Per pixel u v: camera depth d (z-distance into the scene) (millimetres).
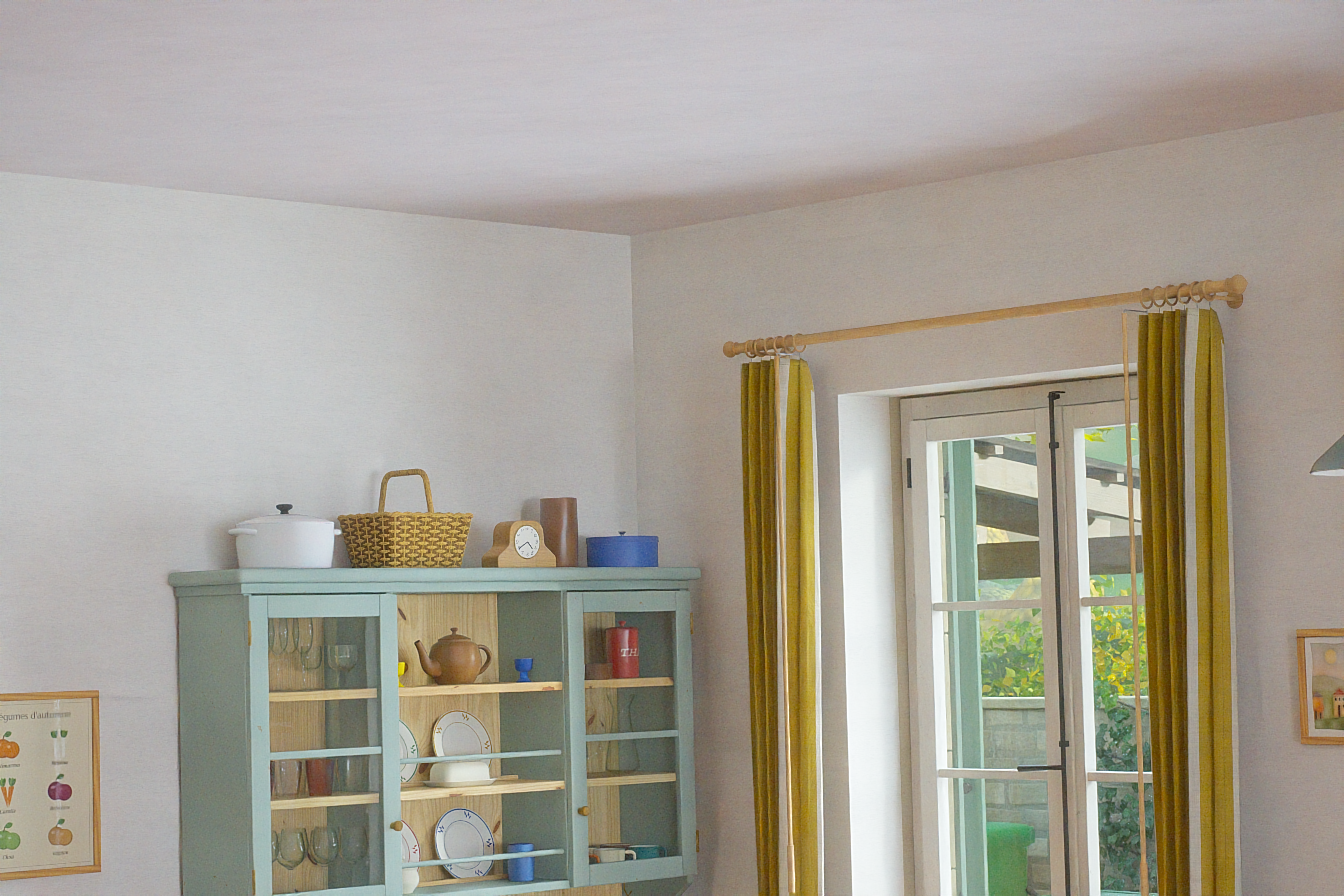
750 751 7894
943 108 6401
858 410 7737
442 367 7798
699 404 8074
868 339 7610
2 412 6873
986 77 6053
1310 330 6606
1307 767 6583
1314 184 6607
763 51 5723
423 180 7210
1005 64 5919
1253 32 5662
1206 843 6592
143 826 7067
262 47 5560
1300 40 5752
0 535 6849
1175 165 6895
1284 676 6635
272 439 7402
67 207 7031
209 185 7201
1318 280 6593
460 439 7825
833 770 7665
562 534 7774
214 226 7321
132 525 7100
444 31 5458
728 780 7954
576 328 8137
